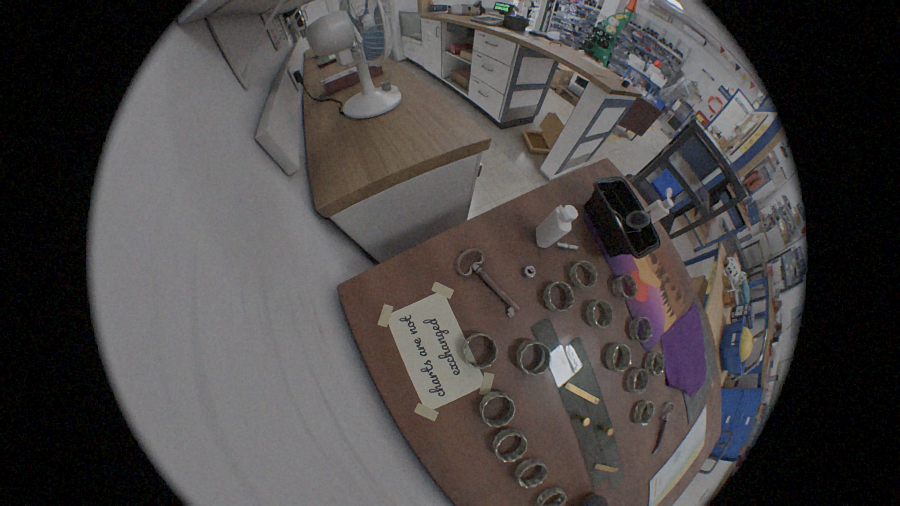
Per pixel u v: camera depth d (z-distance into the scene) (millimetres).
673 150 754
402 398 230
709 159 900
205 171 95
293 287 193
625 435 188
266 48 241
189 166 74
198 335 60
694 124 506
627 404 211
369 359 248
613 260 305
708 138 457
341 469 100
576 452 189
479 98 1660
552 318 271
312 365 159
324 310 238
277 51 329
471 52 1436
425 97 483
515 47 962
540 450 197
